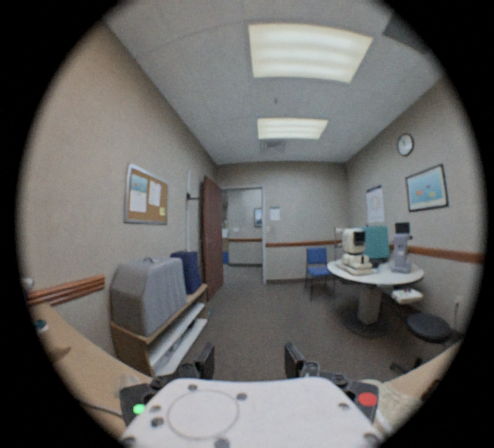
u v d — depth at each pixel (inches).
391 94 42.44
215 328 65.53
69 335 9.18
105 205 31.06
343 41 28.72
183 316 54.62
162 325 33.00
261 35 31.46
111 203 33.19
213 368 4.26
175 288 42.61
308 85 50.78
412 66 25.91
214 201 115.04
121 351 26.71
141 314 27.61
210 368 3.91
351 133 80.03
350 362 36.74
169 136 61.25
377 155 78.82
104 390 5.89
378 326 48.50
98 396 5.13
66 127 16.87
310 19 24.83
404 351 31.12
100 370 7.46
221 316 77.21
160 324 32.39
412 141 47.52
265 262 130.15
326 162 128.46
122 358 26.64
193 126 78.63
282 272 128.67
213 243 110.71
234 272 169.42
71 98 16.01
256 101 62.70
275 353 48.58
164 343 36.81
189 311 59.31
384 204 76.95
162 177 58.75
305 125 79.37
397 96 42.00
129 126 36.88
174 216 69.25
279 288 118.04
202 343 53.64
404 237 41.37
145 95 41.10
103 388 6.01
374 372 29.19
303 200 129.44
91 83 19.79
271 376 37.73
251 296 104.99
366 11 17.30
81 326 19.49
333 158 119.63
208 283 96.12
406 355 29.13
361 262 51.04
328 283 117.01
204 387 2.09
